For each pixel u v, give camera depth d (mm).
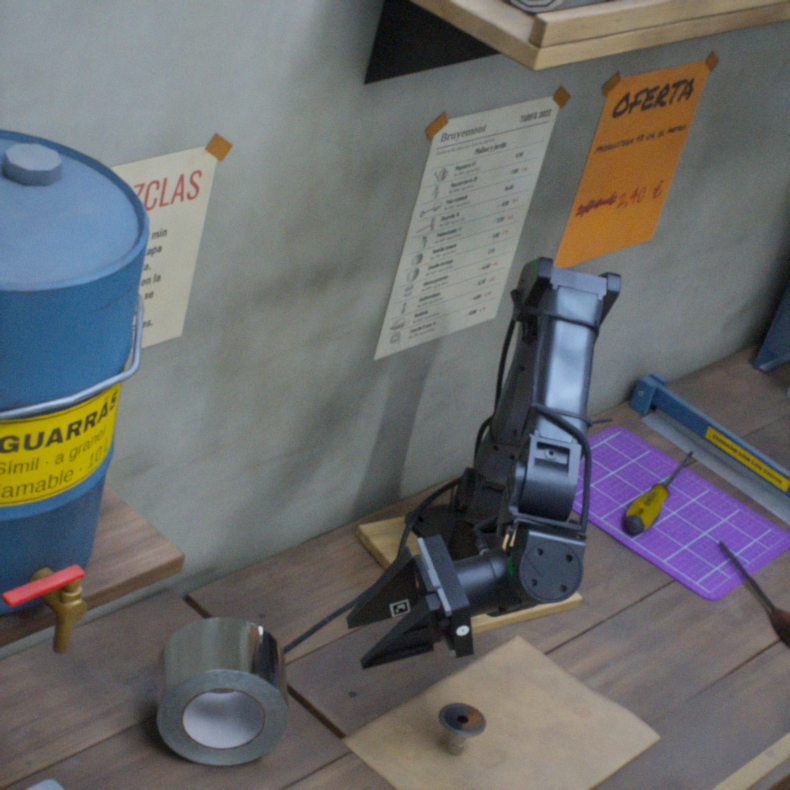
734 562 2296
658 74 2164
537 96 2001
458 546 2128
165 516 1921
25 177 1348
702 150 2351
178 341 1776
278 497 2062
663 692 2072
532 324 1923
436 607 1710
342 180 1828
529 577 1678
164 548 1512
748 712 2076
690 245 2473
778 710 2092
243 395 1905
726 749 2014
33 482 1330
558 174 2122
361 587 2104
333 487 2136
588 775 1917
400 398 2138
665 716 2047
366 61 1752
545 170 2097
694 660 2134
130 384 1758
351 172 1831
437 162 1931
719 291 2621
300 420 2009
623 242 2327
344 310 1955
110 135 1554
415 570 1769
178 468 1892
